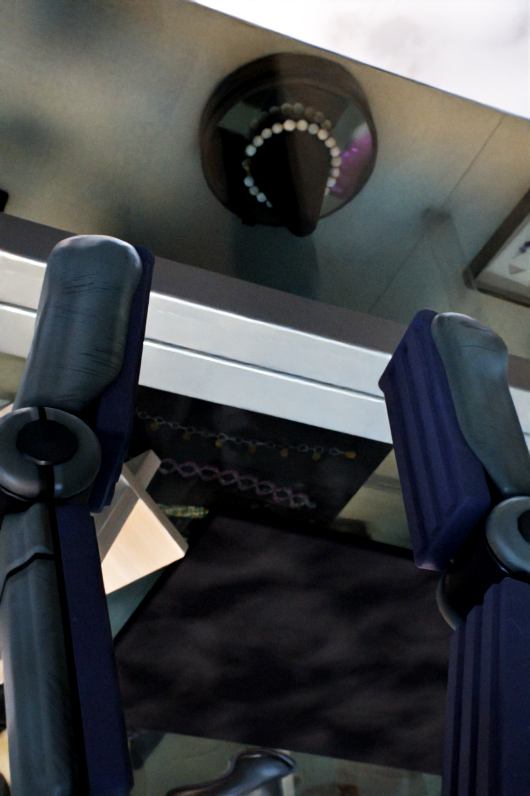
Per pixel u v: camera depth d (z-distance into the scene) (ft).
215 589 1.725
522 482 0.420
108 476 0.393
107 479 0.395
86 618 0.321
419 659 1.937
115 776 0.290
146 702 1.986
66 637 0.315
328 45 1.274
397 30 1.267
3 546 0.351
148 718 2.032
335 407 1.511
